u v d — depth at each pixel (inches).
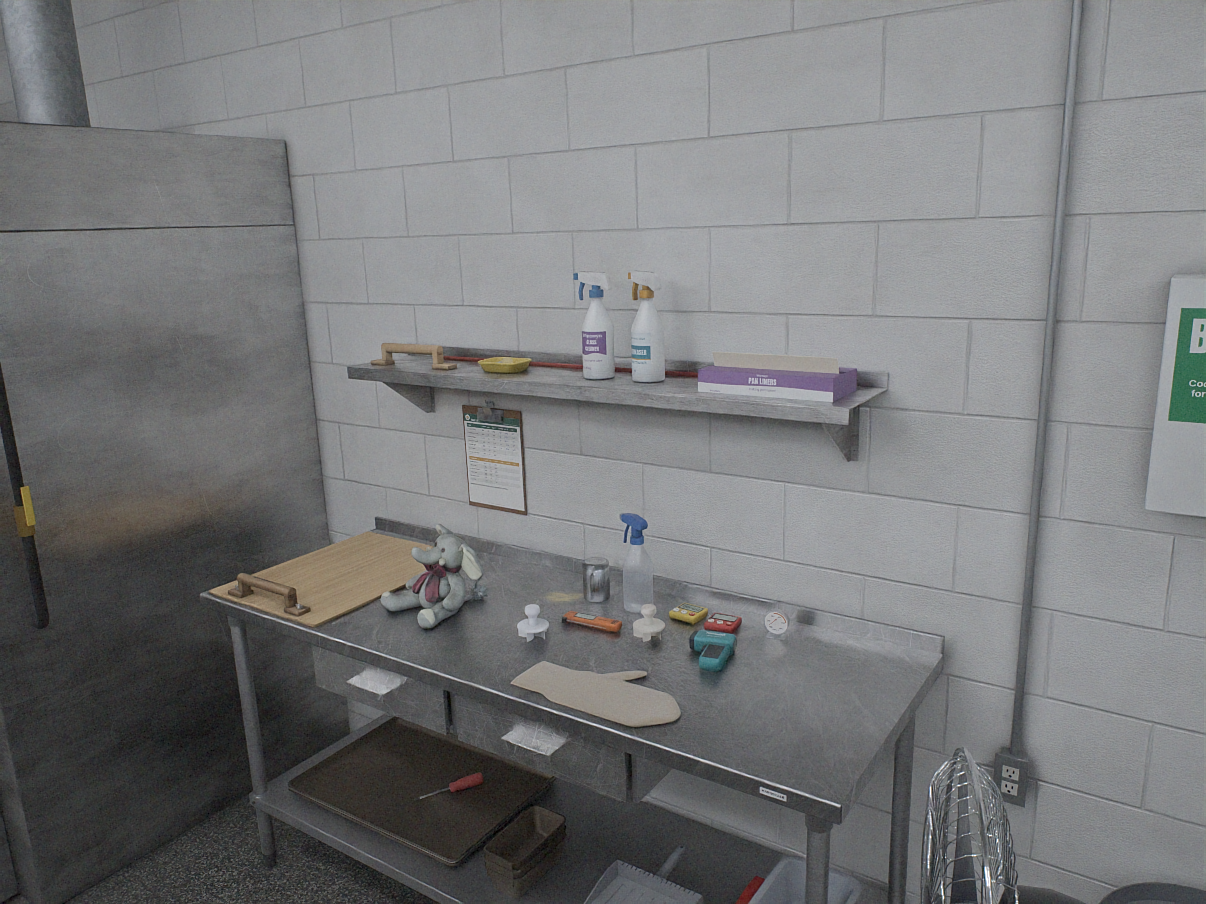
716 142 84.77
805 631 86.25
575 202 94.92
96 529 103.06
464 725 81.49
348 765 111.11
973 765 43.60
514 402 105.54
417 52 102.40
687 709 73.18
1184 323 62.91
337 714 135.43
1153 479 66.05
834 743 67.72
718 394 80.58
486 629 89.14
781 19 78.99
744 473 90.64
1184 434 64.36
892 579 84.35
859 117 77.10
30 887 103.68
